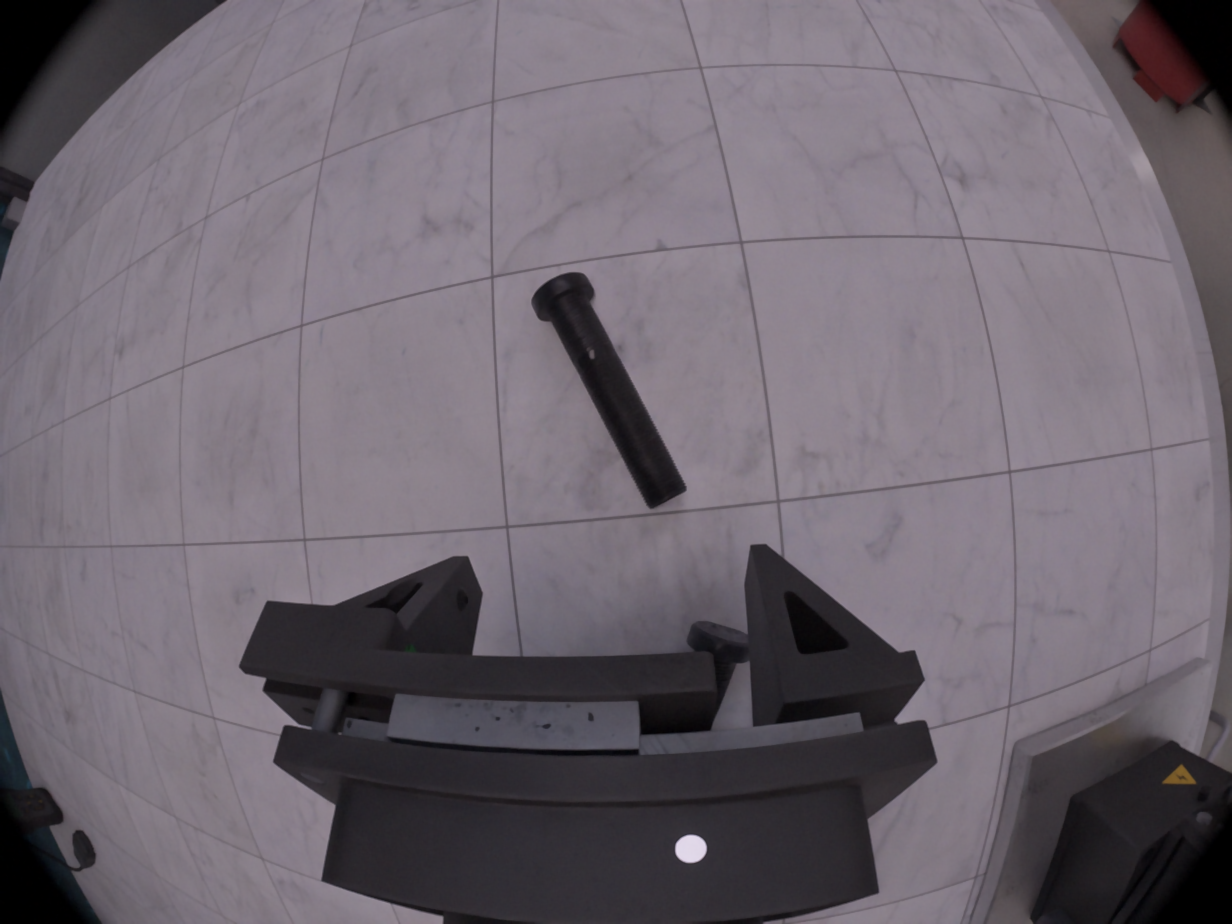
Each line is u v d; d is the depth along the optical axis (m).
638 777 0.066
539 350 0.222
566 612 0.214
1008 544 0.191
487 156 0.232
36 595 0.284
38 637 0.283
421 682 0.078
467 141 0.234
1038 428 0.192
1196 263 0.771
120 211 0.286
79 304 0.287
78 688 0.267
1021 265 0.195
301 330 0.240
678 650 0.208
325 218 0.243
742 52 0.219
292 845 0.228
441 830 0.062
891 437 0.201
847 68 0.211
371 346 0.233
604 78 0.227
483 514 0.221
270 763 0.231
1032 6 0.194
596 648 0.212
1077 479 0.187
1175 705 0.150
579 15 0.232
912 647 0.195
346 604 0.106
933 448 0.199
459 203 0.232
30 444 0.293
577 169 0.225
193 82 0.287
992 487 0.194
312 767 0.065
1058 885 0.142
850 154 0.209
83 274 0.290
